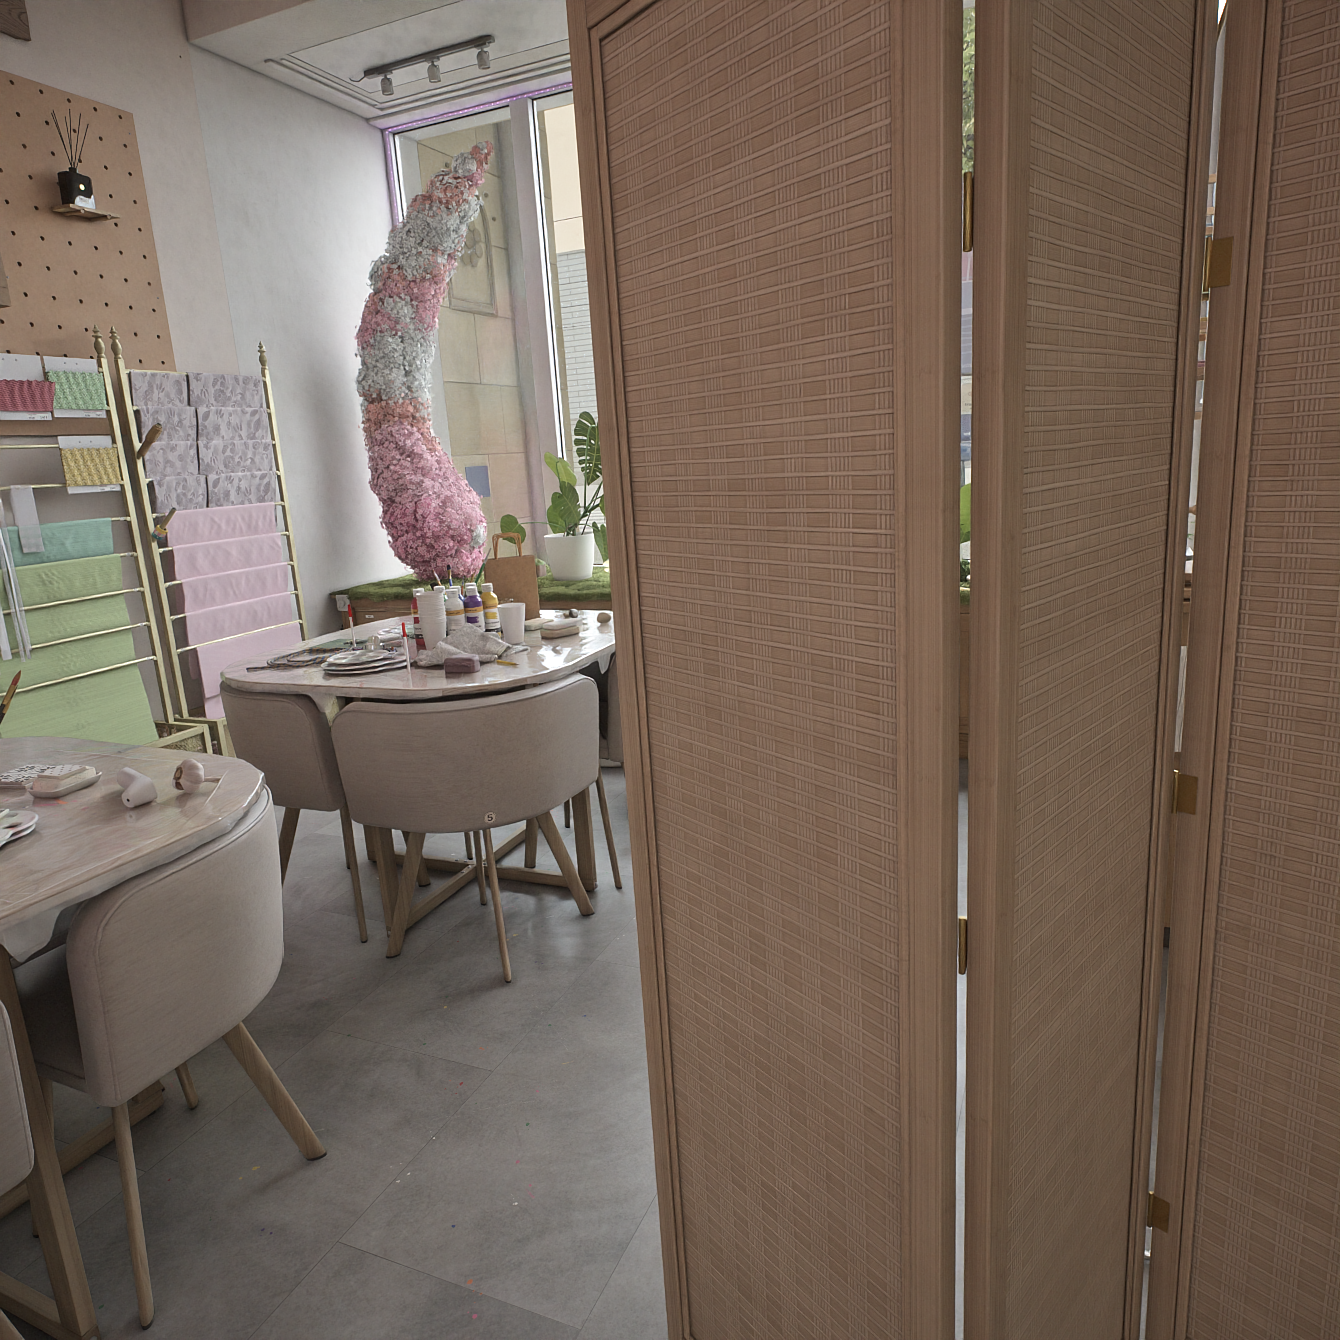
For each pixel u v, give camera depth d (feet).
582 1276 4.819
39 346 11.226
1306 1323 3.441
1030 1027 2.734
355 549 16.414
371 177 16.488
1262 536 3.067
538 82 15.072
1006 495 2.185
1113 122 2.447
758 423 2.650
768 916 3.027
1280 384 2.948
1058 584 2.524
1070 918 2.872
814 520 2.545
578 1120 5.957
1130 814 3.174
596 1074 6.390
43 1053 4.504
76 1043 4.498
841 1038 2.849
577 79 2.984
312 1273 4.944
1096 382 2.557
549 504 17.019
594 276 3.104
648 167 2.827
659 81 2.719
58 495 11.615
